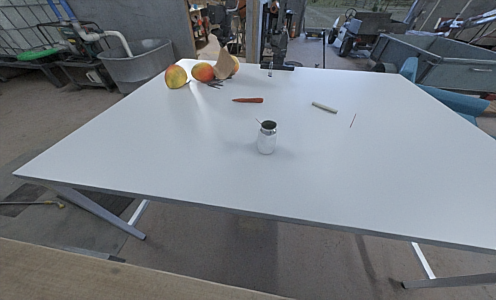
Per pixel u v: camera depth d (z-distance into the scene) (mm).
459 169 529
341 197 447
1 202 1204
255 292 234
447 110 804
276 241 1074
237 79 1032
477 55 2149
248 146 587
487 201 448
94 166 507
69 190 603
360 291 902
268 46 3505
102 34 2111
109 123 669
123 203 1230
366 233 405
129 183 465
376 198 447
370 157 560
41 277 241
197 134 630
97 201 1235
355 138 632
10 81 2769
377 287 916
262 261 993
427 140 633
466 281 653
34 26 2271
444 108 818
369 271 968
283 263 987
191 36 2736
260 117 724
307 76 1095
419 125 705
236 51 4180
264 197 442
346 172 510
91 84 2491
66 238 1058
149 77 2247
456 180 497
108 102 2331
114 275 244
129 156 540
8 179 1370
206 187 461
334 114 756
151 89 904
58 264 252
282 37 1016
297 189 462
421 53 1980
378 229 388
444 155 575
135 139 601
